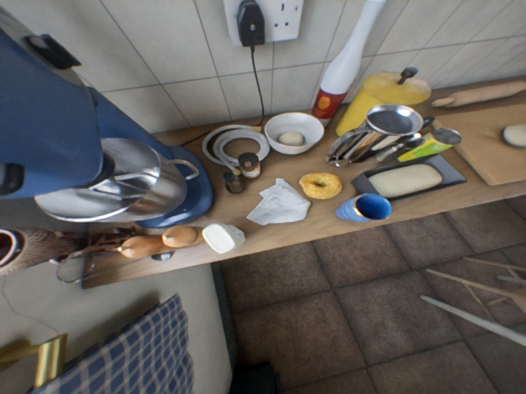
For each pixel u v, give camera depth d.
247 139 0.481
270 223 0.381
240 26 0.251
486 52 0.450
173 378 0.379
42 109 0.135
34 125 0.123
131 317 0.413
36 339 0.254
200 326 0.685
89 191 0.281
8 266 0.177
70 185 0.158
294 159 0.451
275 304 1.067
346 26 0.318
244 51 0.324
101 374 0.251
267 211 0.382
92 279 0.338
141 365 0.316
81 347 0.302
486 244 1.202
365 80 0.348
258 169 0.389
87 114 0.185
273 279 1.123
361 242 1.215
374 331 1.006
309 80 0.422
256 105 0.469
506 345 0.975
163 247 0.252
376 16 0.245
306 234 0.370
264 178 0.428
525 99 0.538
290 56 0.352
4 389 0.215
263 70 0.371
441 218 1.282
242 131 0.474
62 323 0.288
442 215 1.293
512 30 0.400
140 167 0.332
